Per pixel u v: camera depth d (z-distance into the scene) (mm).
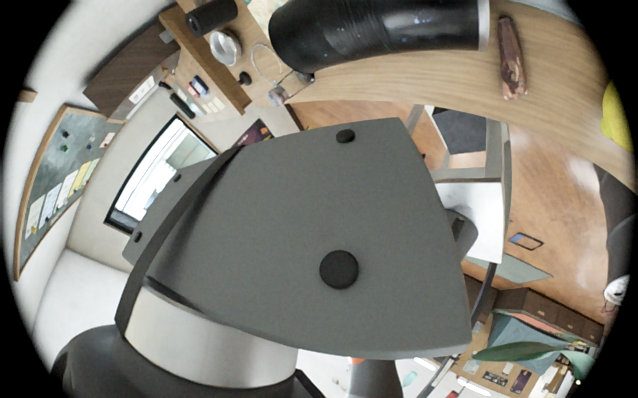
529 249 940
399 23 70
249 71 333
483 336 1824
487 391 1626
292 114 1797
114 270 790
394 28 76
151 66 247
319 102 1443
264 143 63
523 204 773
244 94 489
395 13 64
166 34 226
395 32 79
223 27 221
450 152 721
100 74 144
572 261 488
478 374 1539
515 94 81
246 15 181
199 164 76
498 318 1832
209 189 54
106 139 486
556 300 838
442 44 73
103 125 363
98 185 624
